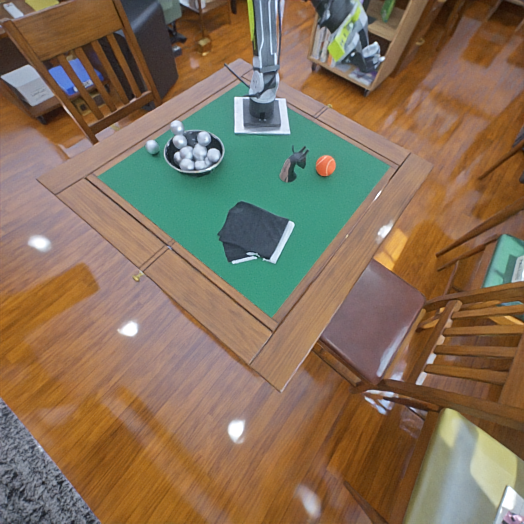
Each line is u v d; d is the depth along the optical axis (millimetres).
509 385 547
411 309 992
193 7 2399
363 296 998
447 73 2549
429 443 834
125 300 1380
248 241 703
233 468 1108
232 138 893
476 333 718
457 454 801
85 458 1091
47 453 1091
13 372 1205
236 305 643
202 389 1227
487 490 770
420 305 1004
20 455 1080
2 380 1190
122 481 1068
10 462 1070
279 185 817
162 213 742
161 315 1360
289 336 620
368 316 965
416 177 877
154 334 1317
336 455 1155
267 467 1118
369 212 798
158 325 1337
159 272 665
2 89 1661
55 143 1812
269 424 1186
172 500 1053
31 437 1107
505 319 1055
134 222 723
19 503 1022
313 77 2379
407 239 1681
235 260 689
